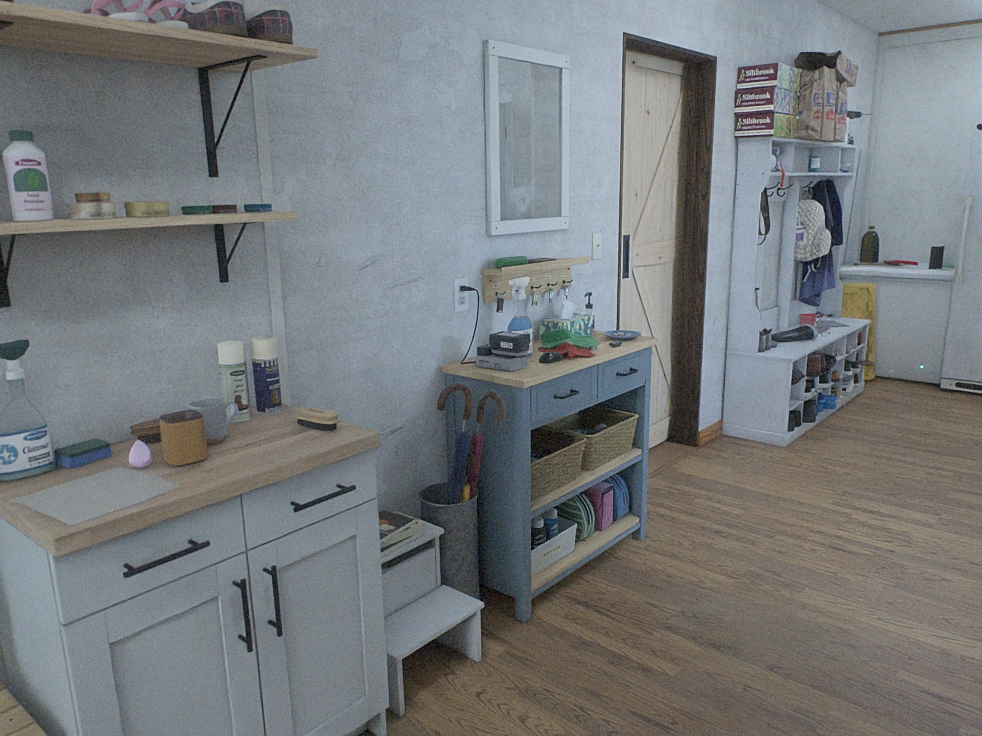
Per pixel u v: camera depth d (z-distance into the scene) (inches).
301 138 81.44
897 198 232.73
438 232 99.03
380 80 88.37
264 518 64.93
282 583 67.75
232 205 70.56
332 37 82.59
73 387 67.37
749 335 169.58
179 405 75.19
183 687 61.65
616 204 130.59
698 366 165.33
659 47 134.85
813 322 193.91
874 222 238.17
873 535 125.94
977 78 214.00
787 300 191.84
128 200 68.68
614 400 124.45
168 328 73.22
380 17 87.09
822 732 81.07
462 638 95.15
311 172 83.00
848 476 151.32
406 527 91.78
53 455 66.90
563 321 114.32
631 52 140.23
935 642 96.50
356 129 86.76
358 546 73.69
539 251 115.99
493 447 100.25
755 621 101.82
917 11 199.13
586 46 117.69
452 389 89.92
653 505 139.25
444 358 103.29
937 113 221.79
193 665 62.07
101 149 66.33
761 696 86.93
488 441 100.64
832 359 184.49
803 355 168.90
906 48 223.72
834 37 199.27
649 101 148.32
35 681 60.70
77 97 64.31
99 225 60.01
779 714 83.93
